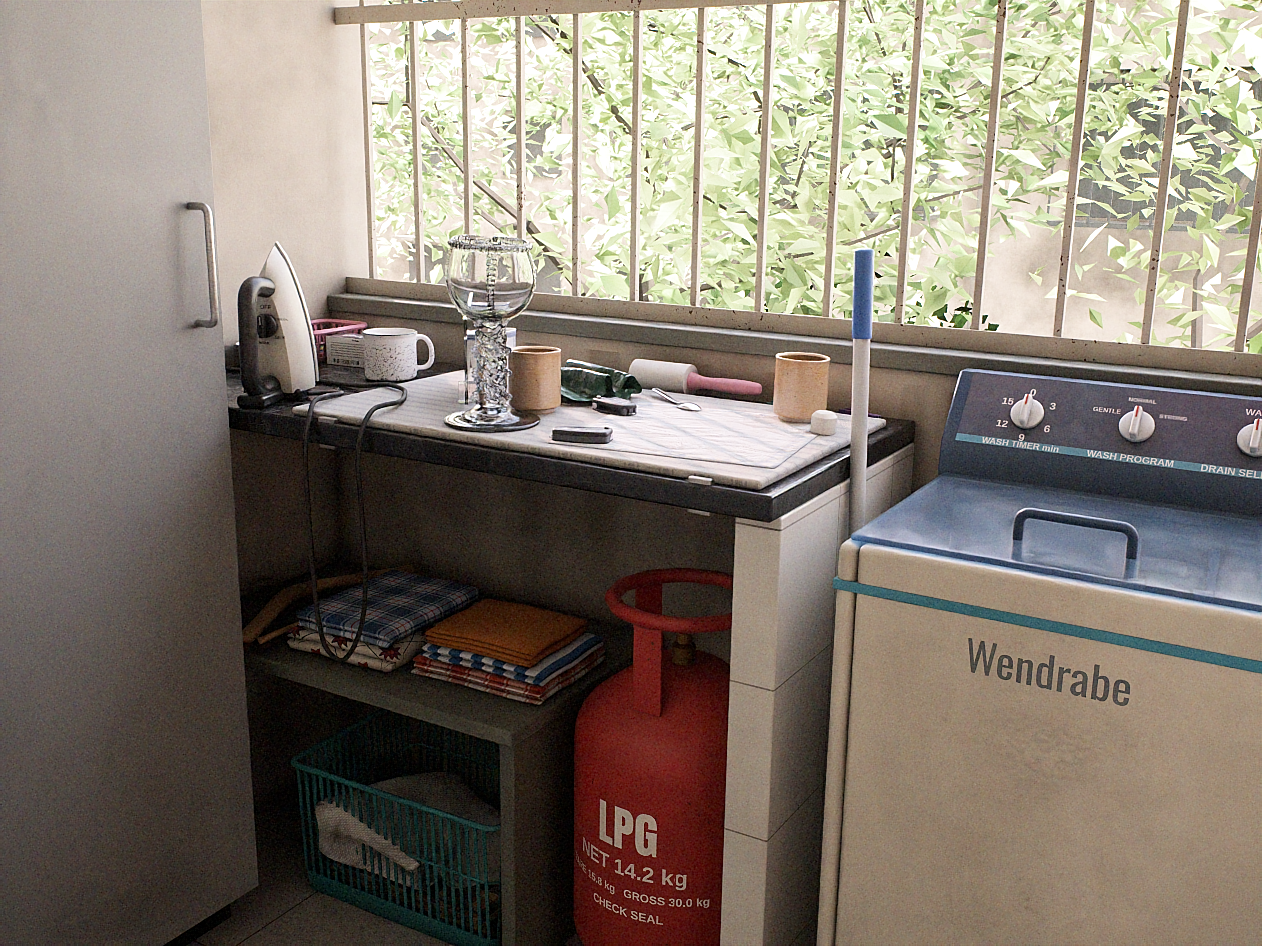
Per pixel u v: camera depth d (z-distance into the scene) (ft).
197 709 6.082
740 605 4.928
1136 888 4.324
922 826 4.697
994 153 5.749
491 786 7.494
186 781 6.086
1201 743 4.113
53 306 5.130
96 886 5.717
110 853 5.758
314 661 6.587
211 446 5.931
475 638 6.246
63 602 5.362
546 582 7.380
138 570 5.671
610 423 5.632
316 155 7.546
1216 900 4.192
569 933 6.580
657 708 5.661
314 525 7.965
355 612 6.623
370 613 6.612
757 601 4.885
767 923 5.224
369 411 5.672
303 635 6.655
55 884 5.526
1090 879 4.402
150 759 5.879
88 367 5.307
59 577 5.328
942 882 4.701
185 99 5.539
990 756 4.501
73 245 5.169
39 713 5.337
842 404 6.192
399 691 6.241
